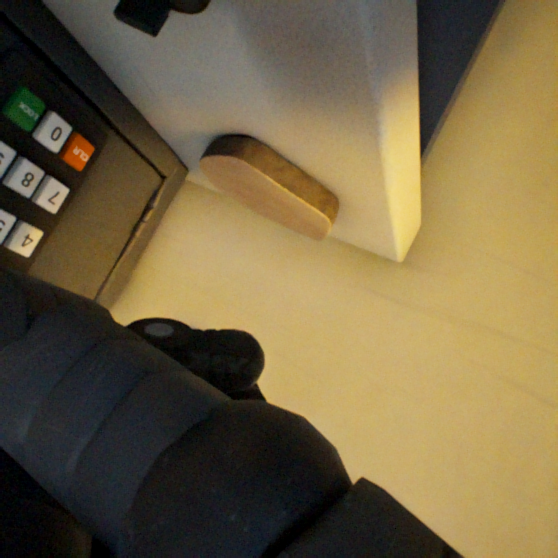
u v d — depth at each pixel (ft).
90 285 1.178
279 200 0.993
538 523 1.004
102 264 1.185
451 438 1.098
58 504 0.183
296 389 1.236
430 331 1.180
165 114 1.030
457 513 1.052
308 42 0.575
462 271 1.200
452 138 1.311
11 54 0.790
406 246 1.152
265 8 0.556
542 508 1.010
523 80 1.300
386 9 0.522
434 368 1.153
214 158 0.955
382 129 0.678
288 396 1.237
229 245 1.419
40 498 0.179
